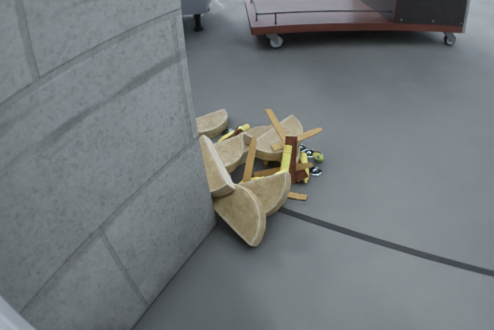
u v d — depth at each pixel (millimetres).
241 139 822
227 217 615
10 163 234
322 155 789
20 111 235
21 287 254
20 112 235
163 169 465
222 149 732
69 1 250
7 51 203
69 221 319
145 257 463
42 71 248
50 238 294
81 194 332
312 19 1355
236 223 606
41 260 282
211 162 630
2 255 230
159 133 439
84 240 345
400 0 1310
